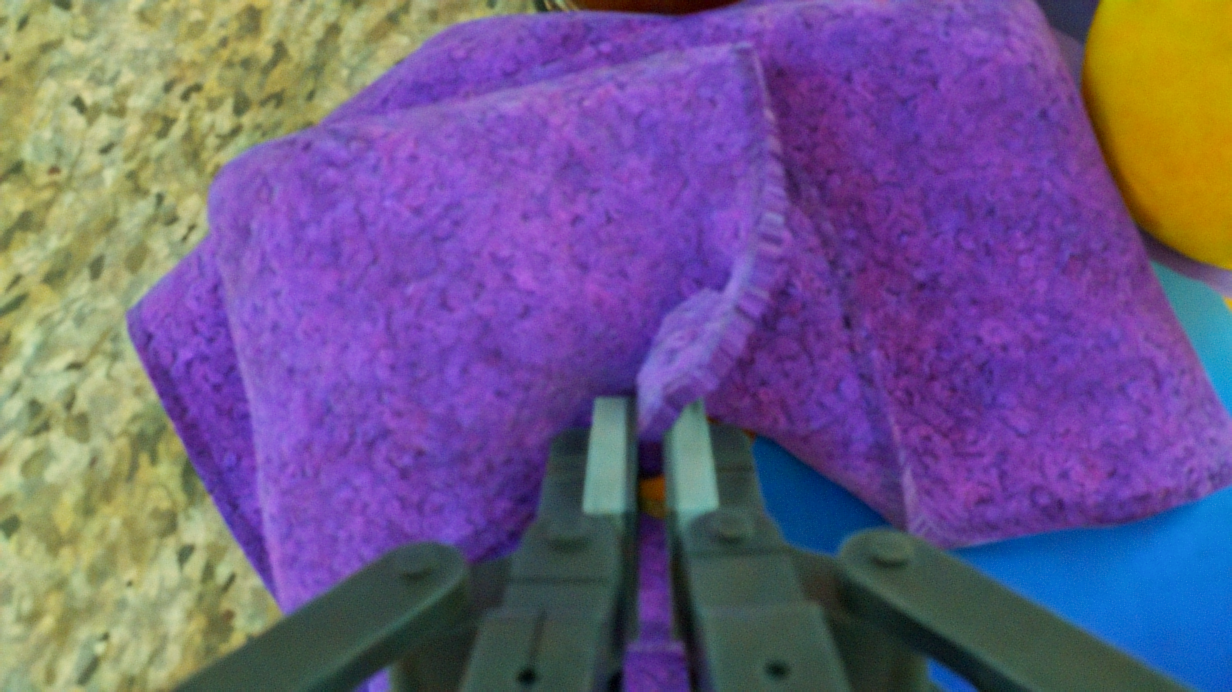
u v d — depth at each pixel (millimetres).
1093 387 175
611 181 158
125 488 188
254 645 105
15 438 191
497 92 164
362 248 149
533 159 156
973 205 174
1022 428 179
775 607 99
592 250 154
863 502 185
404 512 153
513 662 93
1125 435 174
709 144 158
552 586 112
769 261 147
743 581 111
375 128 154
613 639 123
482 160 154
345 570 154
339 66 217
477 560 160
